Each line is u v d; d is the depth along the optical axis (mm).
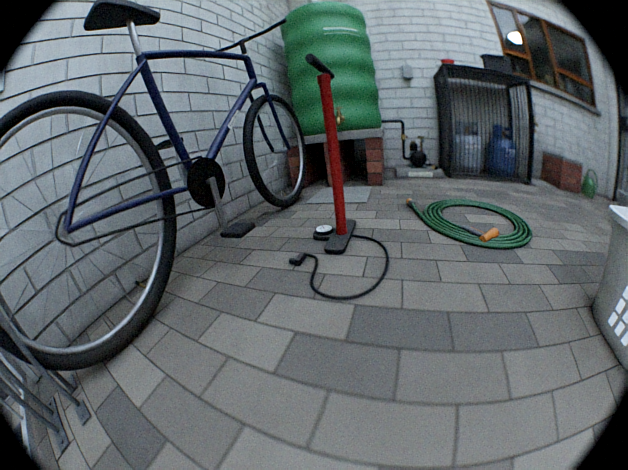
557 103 802
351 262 616
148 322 470
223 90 963
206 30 709
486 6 627
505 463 85
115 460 122
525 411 137
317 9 887
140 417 225
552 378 148
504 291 375
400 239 692
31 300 237
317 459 190
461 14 859
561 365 153
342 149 1533
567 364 143
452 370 266
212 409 266
